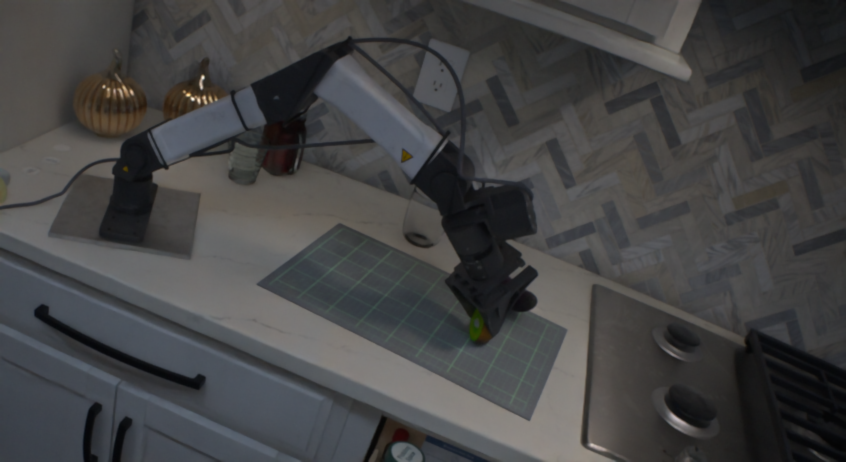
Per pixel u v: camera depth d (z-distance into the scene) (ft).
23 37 4.069
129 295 3.543
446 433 3.262
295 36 4.707
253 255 3.970
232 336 3.435
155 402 3.955
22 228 3.708
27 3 3.968
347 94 3.145
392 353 3.528
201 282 3.658
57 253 3.595
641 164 4.298
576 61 4.147
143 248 3.746
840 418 3.984
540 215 4.709
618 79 4.105
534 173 4.586
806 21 3.539
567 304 4.329
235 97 3.351
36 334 4.057
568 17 3.203
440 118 4.637
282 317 3.567
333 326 3.600
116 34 4.957
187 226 4.004
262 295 3.681
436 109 4.618
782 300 4.344
